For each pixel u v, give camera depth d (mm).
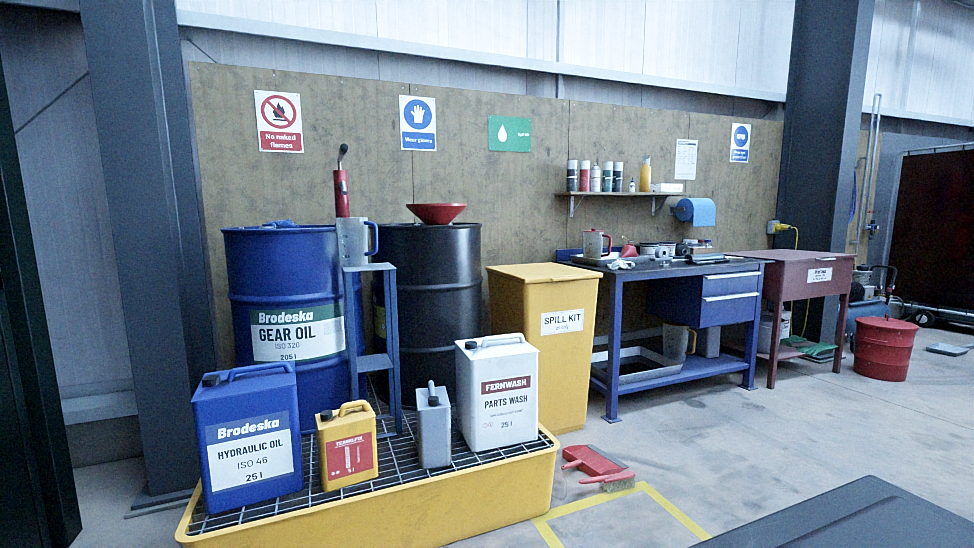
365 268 1649
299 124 2179
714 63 3428
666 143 3084
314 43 2349
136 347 1686
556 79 2825
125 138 1583
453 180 2528
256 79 2085
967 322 4026
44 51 1947
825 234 3371
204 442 1266
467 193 2571
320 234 1710
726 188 3369
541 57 2862
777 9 3602
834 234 3258
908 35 4322
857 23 3022
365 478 1458
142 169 1615
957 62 4718
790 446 2176
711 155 3262
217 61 2195
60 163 2021
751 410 2570
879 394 2772
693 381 3013
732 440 2238
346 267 1686
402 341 1947
